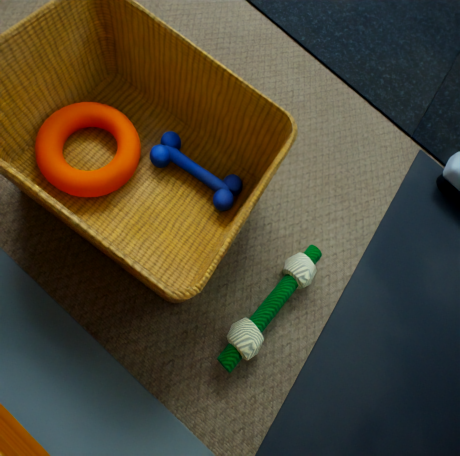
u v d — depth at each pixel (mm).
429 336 505
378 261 532
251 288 472
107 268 436
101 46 456
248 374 430
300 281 448
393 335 492
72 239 439
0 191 440
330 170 581
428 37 785
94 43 443
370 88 673
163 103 496
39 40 368
